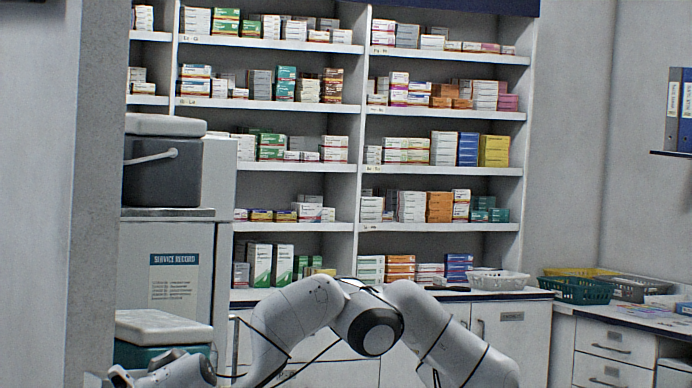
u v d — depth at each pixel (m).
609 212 7.592
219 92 6.334
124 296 4.750
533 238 7.438
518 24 7.108
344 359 6.423
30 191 4.260
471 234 7.245
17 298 4.319
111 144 4.074
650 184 7.382
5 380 4.376
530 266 7.443
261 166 6.412
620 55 7.545
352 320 3.516
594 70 7.536
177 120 4.208
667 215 7.296
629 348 6.625
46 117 4.187
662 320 6.655
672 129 6.919
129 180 4.179
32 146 4.253
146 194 4.177
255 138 6.422
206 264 4.878
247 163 6.379
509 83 7.152
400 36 6.728
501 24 7.199
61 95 4.117
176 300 4.837
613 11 7.564
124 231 4.733
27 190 4.275
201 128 4.239
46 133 4.186
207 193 4.860
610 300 7.166
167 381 3.347
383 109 6.679
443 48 6.838
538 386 6.936
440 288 6.740
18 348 4.310
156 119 4.179
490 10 6.889
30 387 4.248
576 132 7.513
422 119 7.058
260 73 6.418
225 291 4.919
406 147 6.778
